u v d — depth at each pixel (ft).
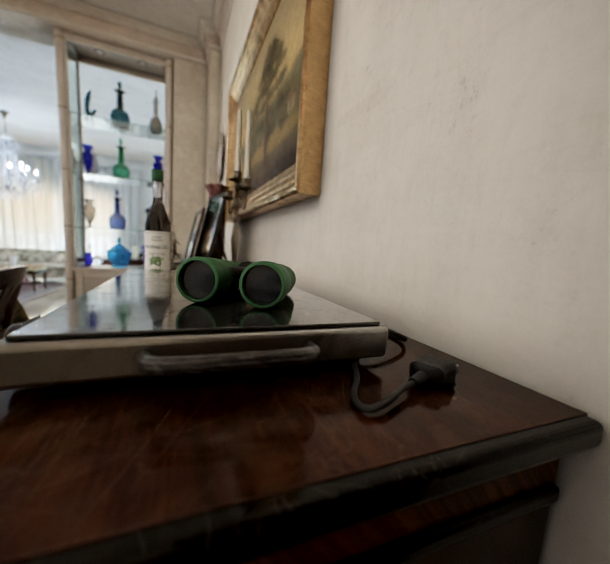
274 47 3.476
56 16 7.972
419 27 1.440
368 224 1.822
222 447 0.574
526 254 0.983
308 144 2.349
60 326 0.742
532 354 0.963
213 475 0.503
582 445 0.734
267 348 0.852
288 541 0.451
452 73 1.260
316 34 2.241
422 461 0.574
